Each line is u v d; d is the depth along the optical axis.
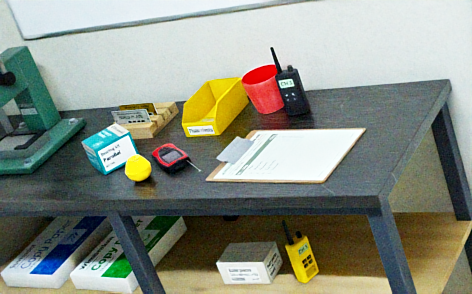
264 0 2.464
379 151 2.156
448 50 2.324
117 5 2.690
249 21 2.537
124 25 2.718
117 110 2.885
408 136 2.173
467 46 2.296
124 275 2.708
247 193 2.184
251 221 2.845
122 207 2.376
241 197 2.178
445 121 2.368
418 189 2.588
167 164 2.397
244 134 2.458
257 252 2.554
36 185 2.600
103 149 2.493
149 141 2.612
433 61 2.358
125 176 2.469
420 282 2.338
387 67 2.425
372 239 2.562
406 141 2.156
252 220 2.848
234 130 2.498
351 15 2.390
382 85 2.445
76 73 2.924
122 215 2.444
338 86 2.522
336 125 2.335
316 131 2.332
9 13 2.913
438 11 2.280
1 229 3.142
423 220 2.563
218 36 2.609
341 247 2.576
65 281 2.889
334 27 2.431
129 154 2.532
